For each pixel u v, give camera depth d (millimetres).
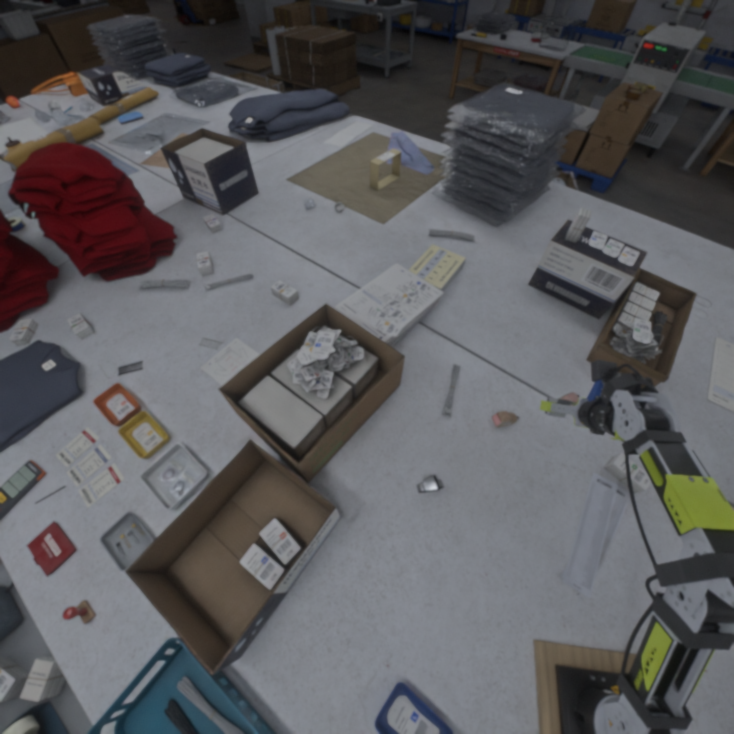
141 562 624
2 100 4556
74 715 665
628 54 3667
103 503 796
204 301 1171
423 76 5148
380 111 4340
